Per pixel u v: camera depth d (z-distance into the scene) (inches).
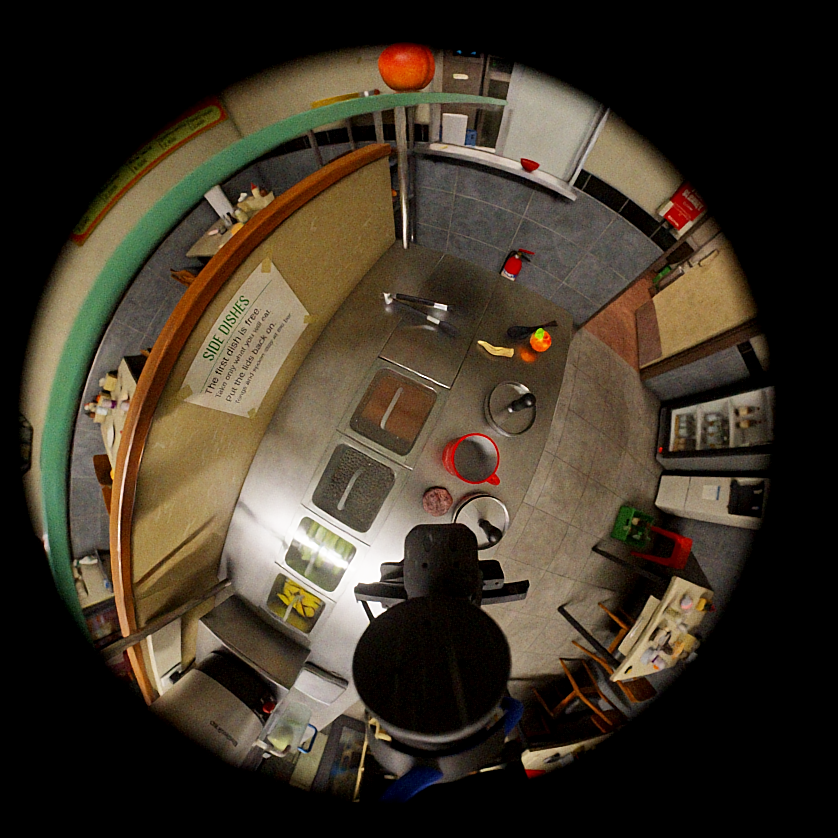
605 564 39.38
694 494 24.69
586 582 39.24
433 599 2.99
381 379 18.05
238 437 13.75
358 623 13.45
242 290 8.56
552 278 42.67
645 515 36.51
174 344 6.29
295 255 10.35
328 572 16.37
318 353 17.37
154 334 38.86
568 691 26.78
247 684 7.20
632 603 32.65
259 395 14.22
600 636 33.23
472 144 26.18
